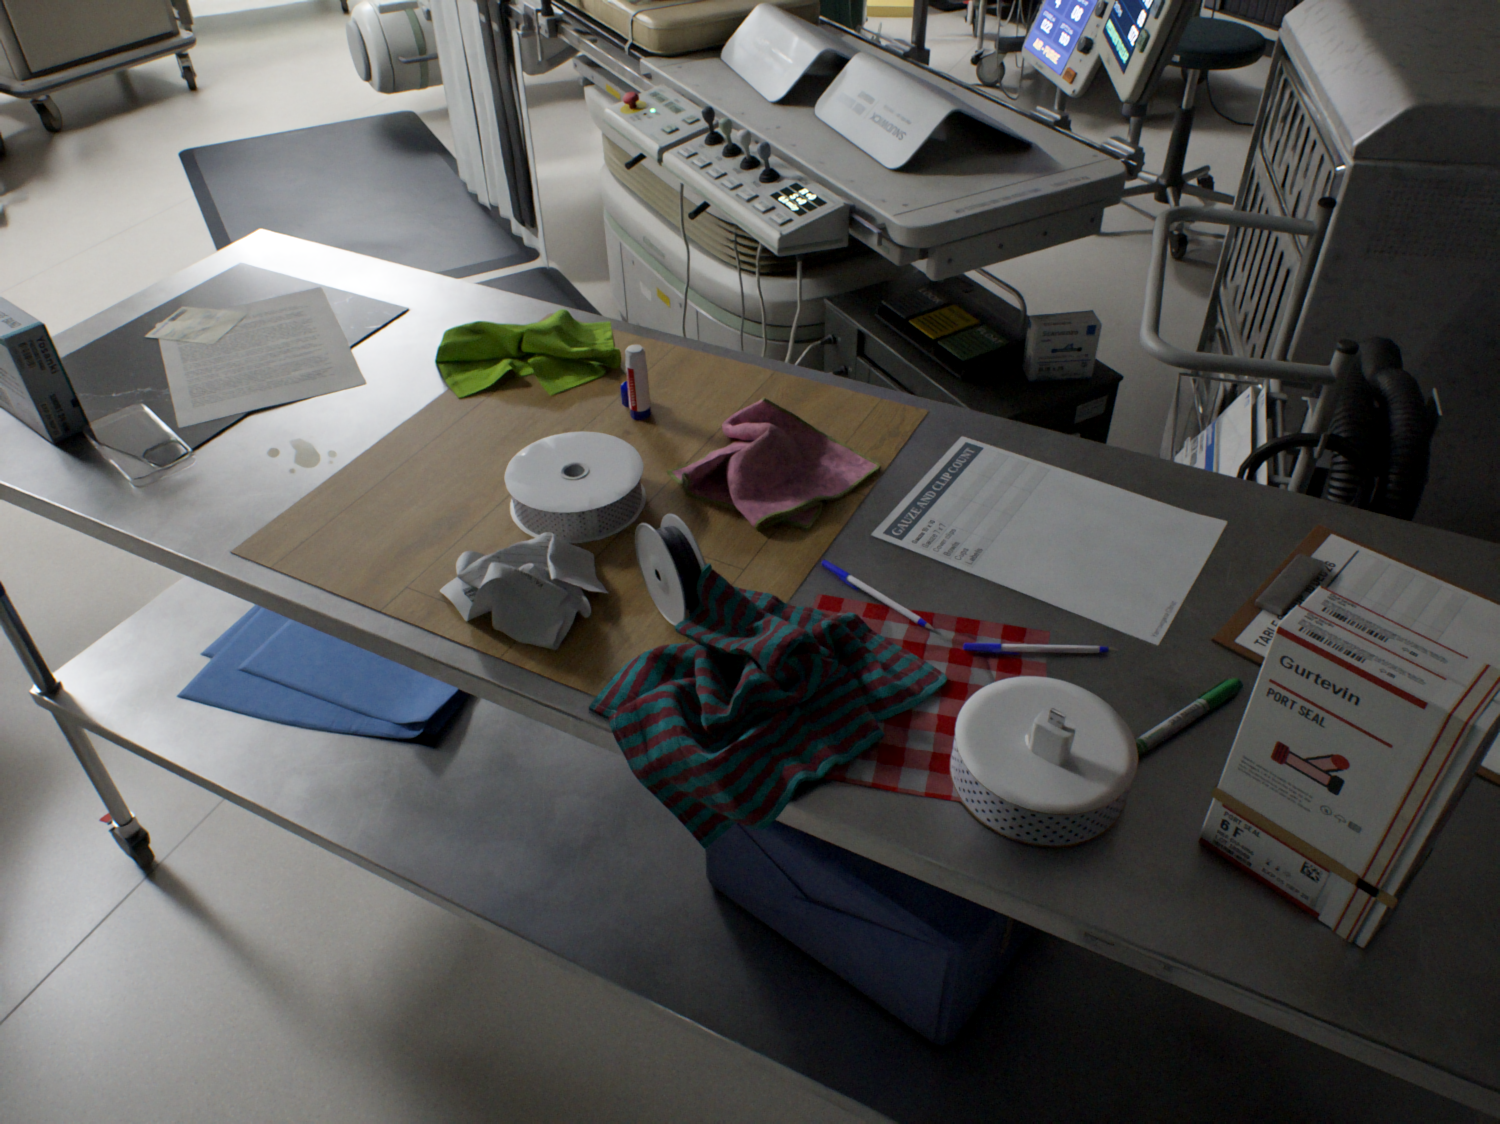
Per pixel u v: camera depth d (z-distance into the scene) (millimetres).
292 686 1643
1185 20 1565
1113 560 1156
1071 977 1293
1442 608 1092
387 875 1423
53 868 1927
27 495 1269
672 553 1042
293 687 1642
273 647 1705
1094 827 894
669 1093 1628
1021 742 927
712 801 956
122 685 1656
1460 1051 771
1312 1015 793
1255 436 1702
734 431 1277
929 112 2108
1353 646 739
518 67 3127
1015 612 1102
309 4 5863
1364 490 1417
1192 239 3677
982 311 2325
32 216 3929
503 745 1562
